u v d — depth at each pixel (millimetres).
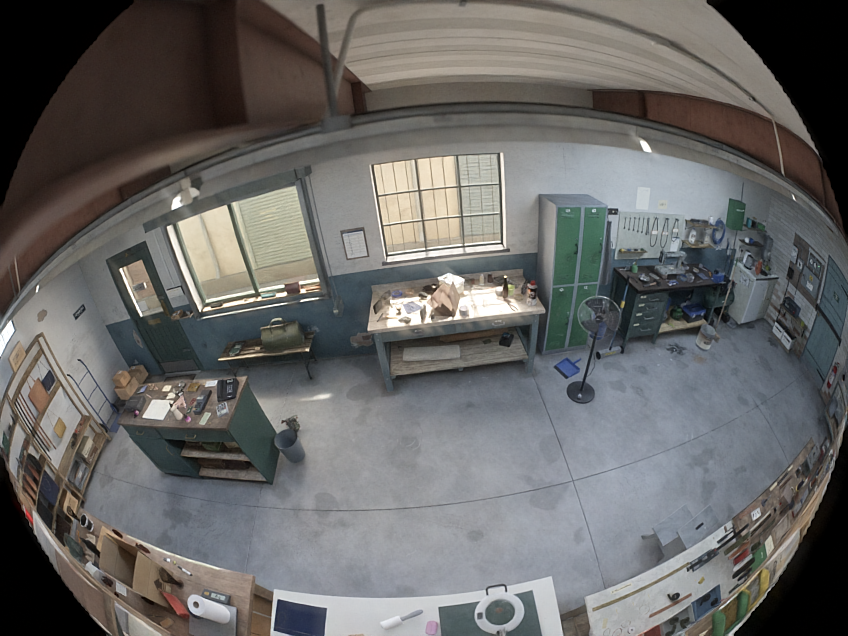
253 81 512
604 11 441
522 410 3243
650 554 1733
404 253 3653
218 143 415
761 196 2870
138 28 125
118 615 392
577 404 3182
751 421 2320
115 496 2407
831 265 1419
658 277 3366
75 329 2986
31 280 712
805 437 1637
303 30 605
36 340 1885
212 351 4137
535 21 663
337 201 3148
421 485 2706
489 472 2728
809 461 835
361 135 717
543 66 1505
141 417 2316
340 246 3433
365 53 1060
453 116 700
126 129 207
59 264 745
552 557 1983
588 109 644
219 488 2713
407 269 3635
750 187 2829
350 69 1361
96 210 1641
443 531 2326
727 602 315
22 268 808
